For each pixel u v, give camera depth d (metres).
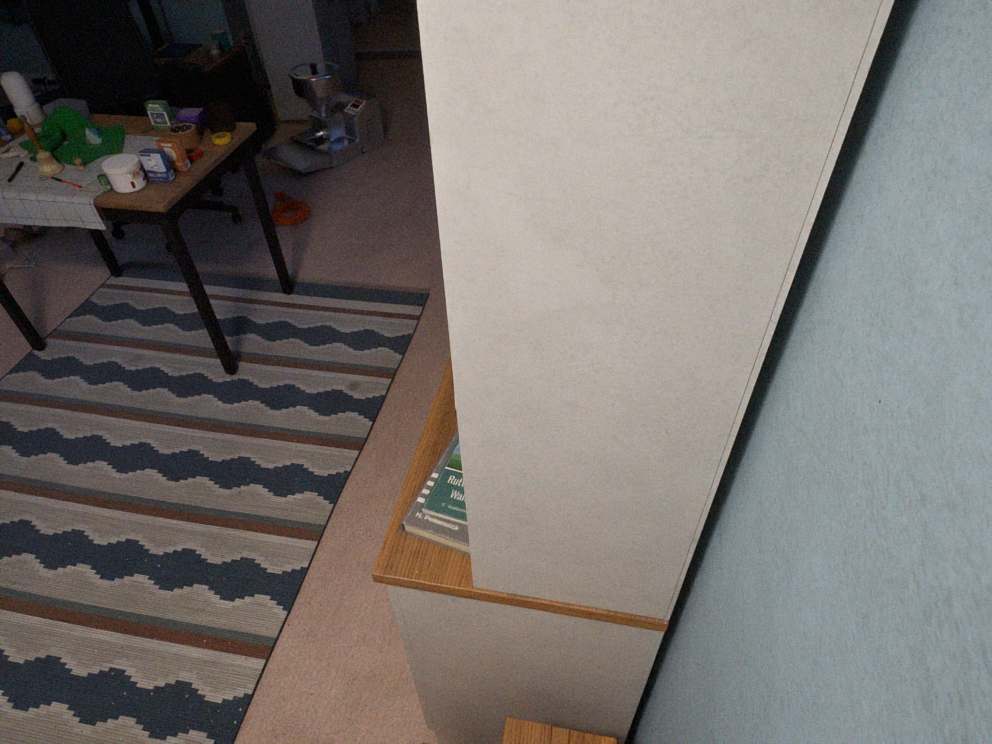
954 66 0.328
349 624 1.745
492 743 1.448
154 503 2.045
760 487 0.595
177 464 2.158
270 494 2.058
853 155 0.456
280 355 2.546
